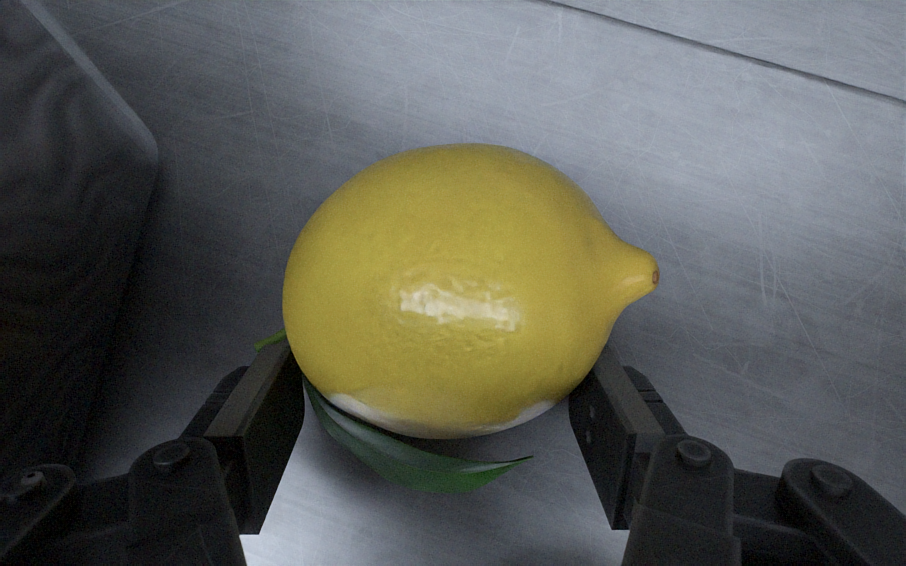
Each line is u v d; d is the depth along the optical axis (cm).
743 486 8.5
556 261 8.5
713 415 14.4
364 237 9.0
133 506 7.2
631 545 6.1
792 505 7.8
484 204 8.6
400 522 13.6
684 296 15.3
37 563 7.2
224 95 17.1
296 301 10.1
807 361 14.8
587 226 9.2
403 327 8.6
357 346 9.1
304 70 17.4
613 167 16.5
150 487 7.5
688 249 15.7
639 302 15.3
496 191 8.8
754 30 16.6
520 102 17.1
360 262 9.0
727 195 16.2
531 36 17.8
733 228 15.9
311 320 9.8
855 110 17.1
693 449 8.3
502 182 8.9
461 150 9.7
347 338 9.2
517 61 17.5
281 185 16.2
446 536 13.5
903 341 15.0
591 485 13.9
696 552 6.0
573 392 12.7
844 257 15.7
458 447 14.1
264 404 9.9
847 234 15.9
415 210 8.8
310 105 17.0
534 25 17.9
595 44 17.7
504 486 13.9
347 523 13.6
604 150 16.6
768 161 16.5
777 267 15.6
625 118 16.9
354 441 13.2
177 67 17.4
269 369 10.9
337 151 16.6
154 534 6.7
